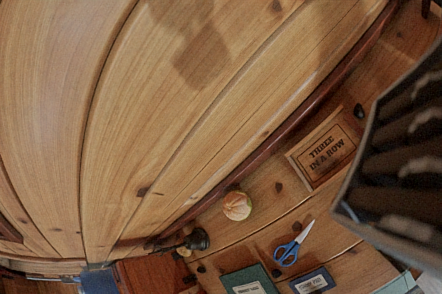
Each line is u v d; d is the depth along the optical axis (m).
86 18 0.060
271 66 0.182
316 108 0.292
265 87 0.208
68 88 0.088
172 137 0.200
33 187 0.116
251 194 0.385
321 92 0.259
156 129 0.177
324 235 0.255
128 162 0.192
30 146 0.088
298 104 0.285
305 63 0.203
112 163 0.178
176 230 0.532
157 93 0.143
